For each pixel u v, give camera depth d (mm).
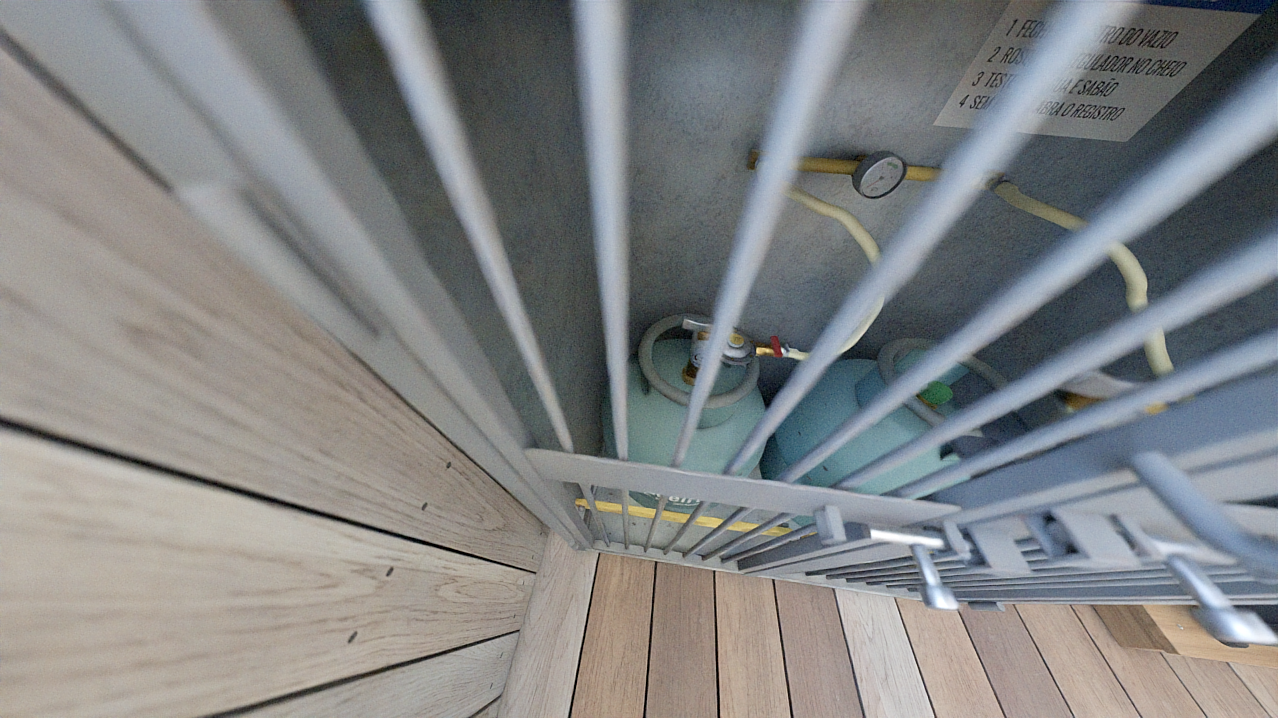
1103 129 372
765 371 829
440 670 347
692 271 613
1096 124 370
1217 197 349
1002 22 319
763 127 418
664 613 634
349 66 111
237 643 160
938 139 403
